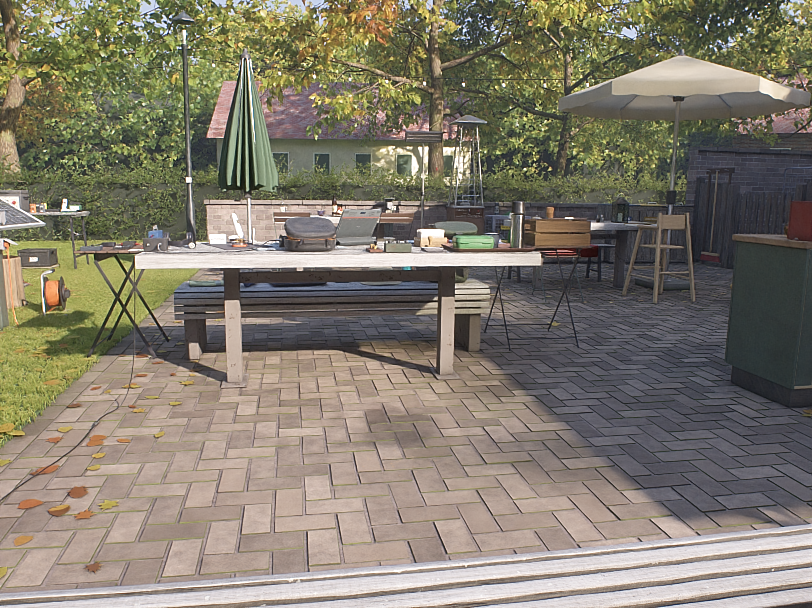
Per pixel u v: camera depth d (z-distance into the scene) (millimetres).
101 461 2587
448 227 4286
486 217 10359
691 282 6619
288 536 2050
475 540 2045
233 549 1973
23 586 1757
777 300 3406
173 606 985
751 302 3606
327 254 3286
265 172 7602
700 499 2322
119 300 4061
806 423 3115
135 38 18387
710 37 19550
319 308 4204
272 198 13301
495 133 27767
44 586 1762
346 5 19213
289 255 3254
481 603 1019
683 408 3324
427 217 10195
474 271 8966
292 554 1950
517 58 22345
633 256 6839
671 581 1075
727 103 8081
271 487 2391
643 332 5156
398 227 10146
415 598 1014
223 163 7579
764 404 3397
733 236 3731
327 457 2671
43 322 5119
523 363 4184
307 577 1065
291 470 2541
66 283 7257
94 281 7327
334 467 2570
